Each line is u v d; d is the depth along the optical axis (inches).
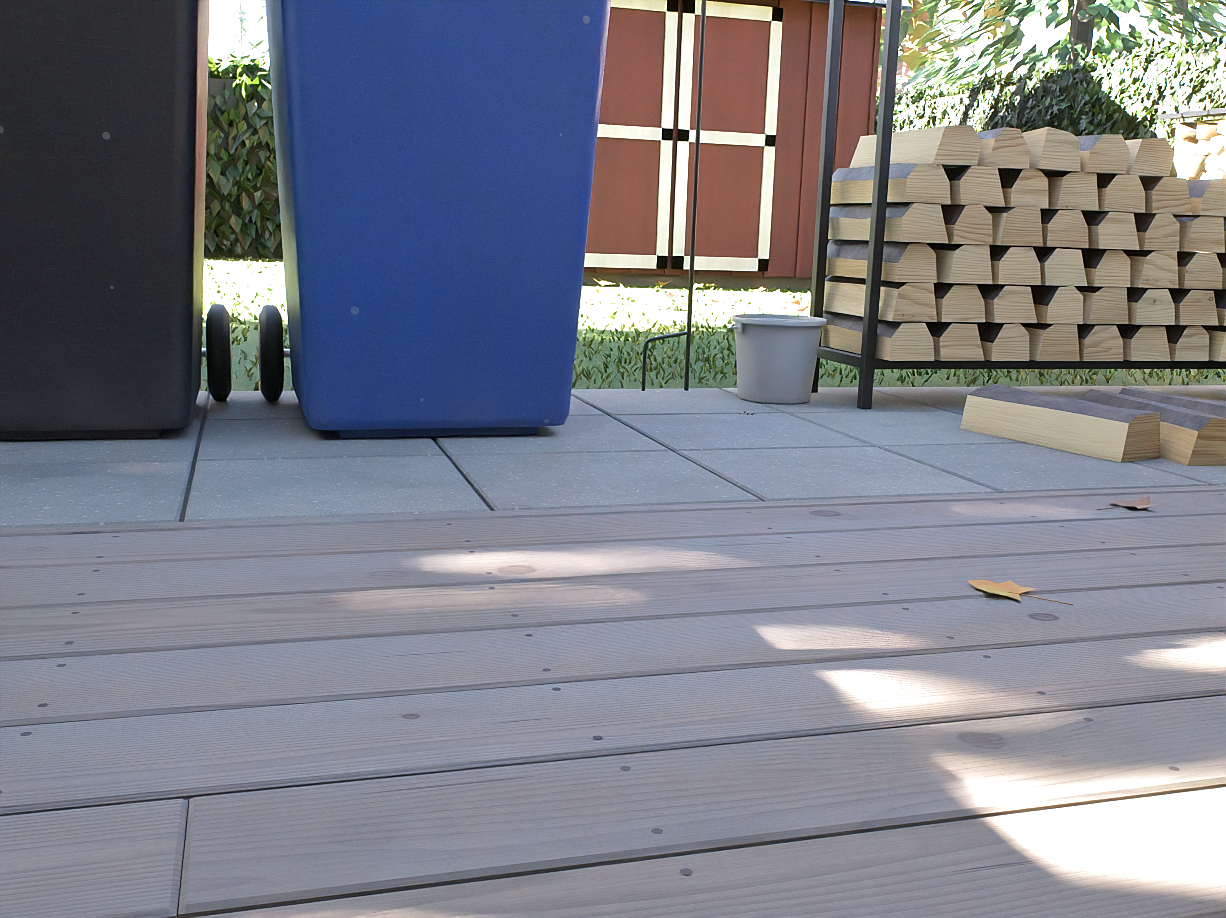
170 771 32.56
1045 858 29.57
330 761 33.50
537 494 67.79
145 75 73.30
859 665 42.42
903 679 41.24
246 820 30.06
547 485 70.21
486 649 42.75
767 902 27.19
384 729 35.72
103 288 75.93
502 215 80.61
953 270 103.62
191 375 79.97
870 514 65.68
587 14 78.69
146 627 43.81
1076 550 59.61
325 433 84.62
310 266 77.85
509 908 26.60
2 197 72.91
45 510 60.28
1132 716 38.71
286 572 51.20
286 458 75.66
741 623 46.59
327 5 73.76
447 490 67.99
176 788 31.61
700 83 108.98
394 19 75.16
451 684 39.39
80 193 74.06
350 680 39.43
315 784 32.47
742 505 66.75
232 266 352.28
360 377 80.68
